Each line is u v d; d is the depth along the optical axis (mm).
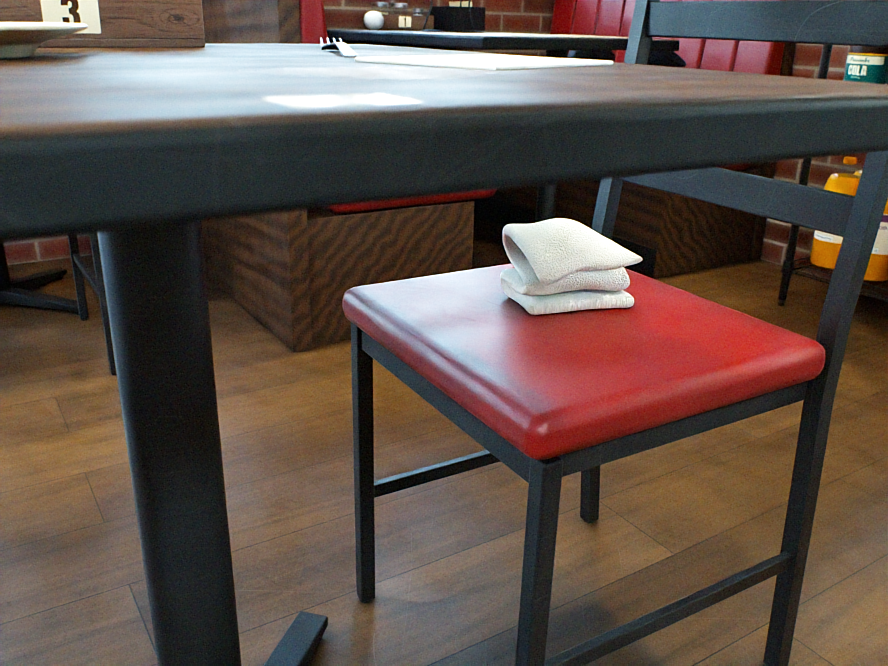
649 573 1216
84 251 2749
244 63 526
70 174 219
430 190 284
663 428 772
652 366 763
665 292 978
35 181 215
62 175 218
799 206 870
